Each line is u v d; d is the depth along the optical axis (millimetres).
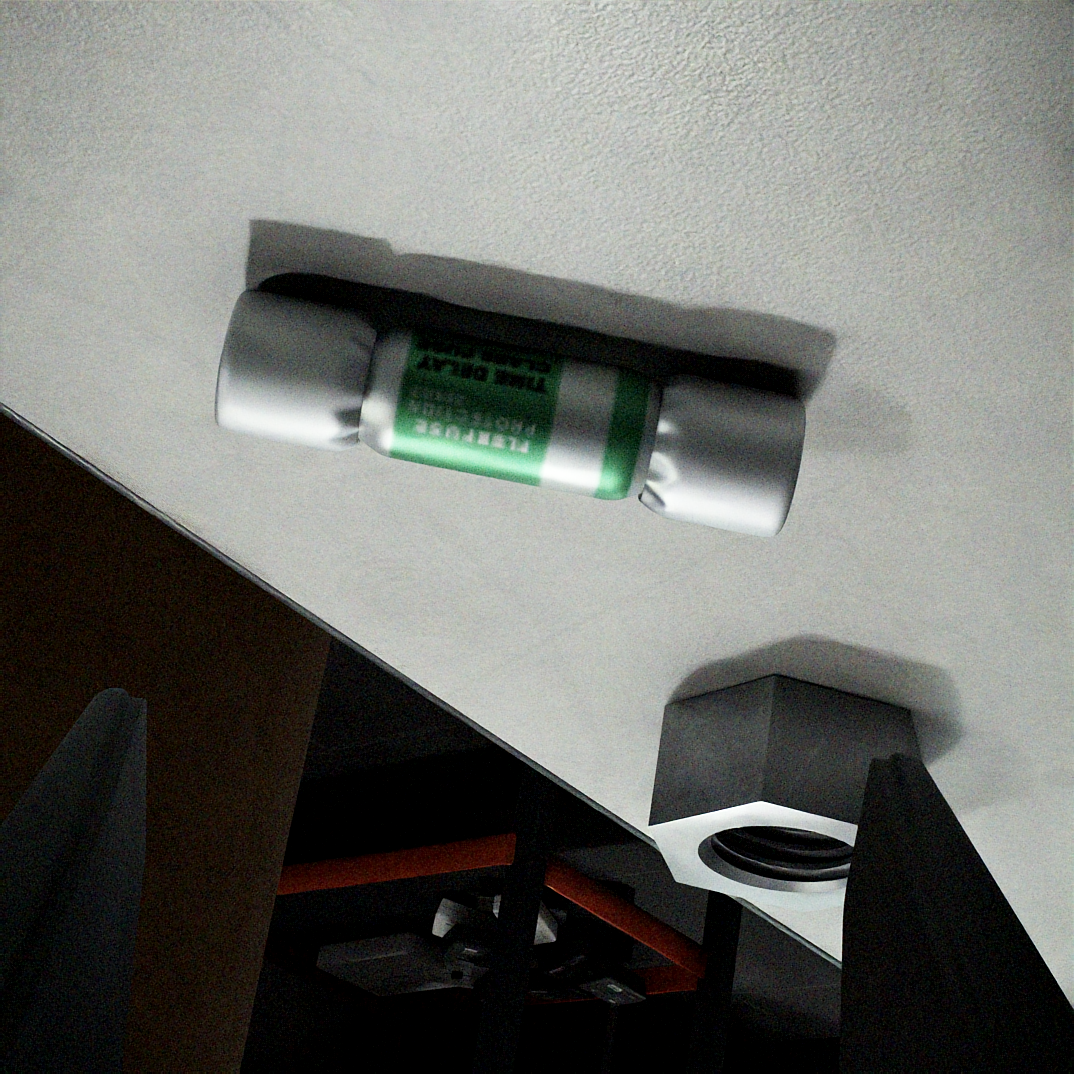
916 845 120
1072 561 218
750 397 194
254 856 852
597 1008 2778
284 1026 2798
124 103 177
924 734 258
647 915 2488
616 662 254
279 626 869
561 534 229
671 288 189
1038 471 204
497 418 191
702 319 192
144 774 129
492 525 230
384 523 233
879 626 236
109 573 766
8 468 740
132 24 168
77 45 171
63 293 204
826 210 176
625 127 171
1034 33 154
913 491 211
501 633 252
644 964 2639
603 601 241
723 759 249
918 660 242
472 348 194
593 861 2795
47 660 735
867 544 221
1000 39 155
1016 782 266
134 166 185
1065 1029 105
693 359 197
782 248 181
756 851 267
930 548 220
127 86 175
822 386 198
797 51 160
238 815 831
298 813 2812
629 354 198
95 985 116
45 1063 105
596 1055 2740
